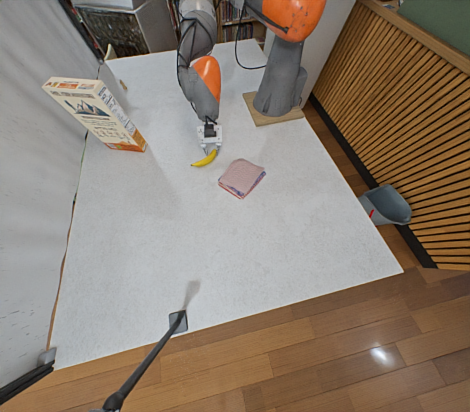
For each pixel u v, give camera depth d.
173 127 0.824
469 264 0.992
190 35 0.481
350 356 1.035
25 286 0.447
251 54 1.100
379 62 1.223
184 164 0.724
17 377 0.393
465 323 1.091
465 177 0.928
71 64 0.826
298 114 0.816
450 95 0.918
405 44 1.058
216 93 0.547
